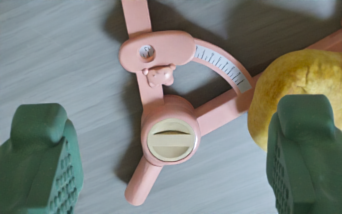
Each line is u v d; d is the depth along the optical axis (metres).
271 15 0.191
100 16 0.187
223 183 0.228
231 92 0.201
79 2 0.184
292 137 0.135
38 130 0.137
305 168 0.125
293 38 0.196
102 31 0.190
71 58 0.195
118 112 0.207
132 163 0.220
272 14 0.191
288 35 0.195
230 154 0.220
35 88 0.200
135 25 0.180
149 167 0.207
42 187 0.124
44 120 0.138
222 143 0.217
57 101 0.203
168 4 0.187
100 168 0.220
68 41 0.191
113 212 0.232
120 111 0.207
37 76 0.198
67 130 0.144
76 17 0.187
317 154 0.130
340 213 0.113
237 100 0.197
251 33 0.194
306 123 0.134
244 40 0.195
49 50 0.193
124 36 0.192
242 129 0.215
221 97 0.202
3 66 0.195
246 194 0.231
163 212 0.234
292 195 0.117
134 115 0.208
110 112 0.207
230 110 0.199
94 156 0.217
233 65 0.190
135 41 0.180
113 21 0.189
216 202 0.233
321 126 0.134
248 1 0.188
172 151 0.200
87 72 0.198
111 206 0.230
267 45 0.197
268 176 0.152
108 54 0.195
